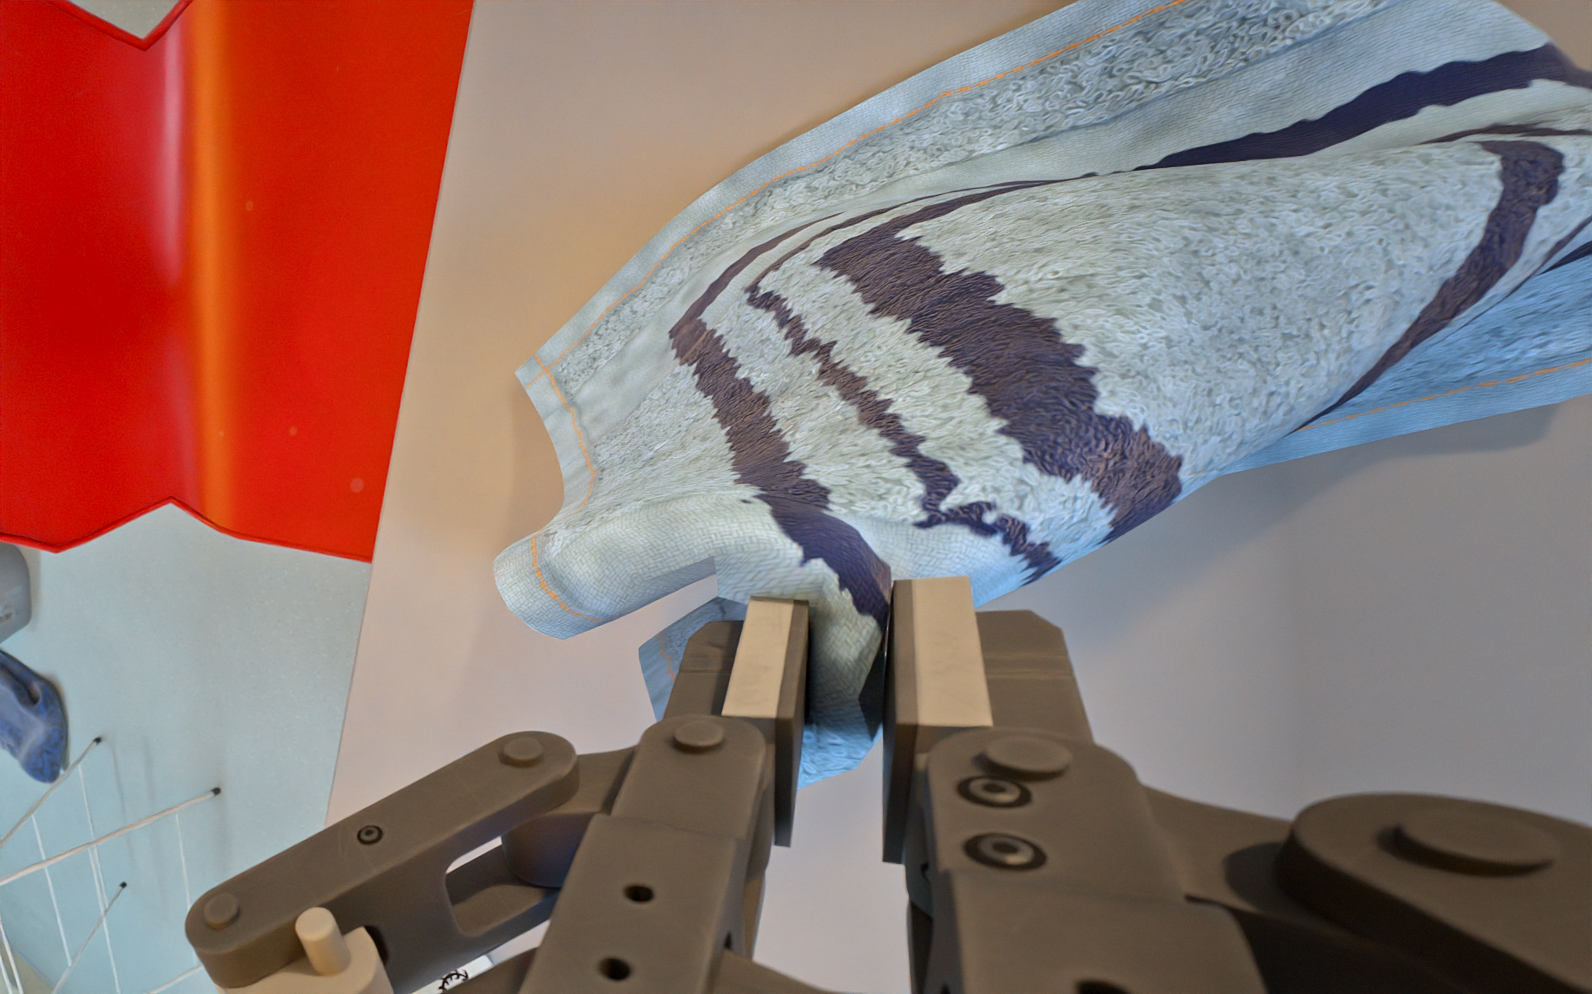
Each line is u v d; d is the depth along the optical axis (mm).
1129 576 184
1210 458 103
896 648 79
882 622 87
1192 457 101
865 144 182
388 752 382
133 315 633
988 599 106
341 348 580
